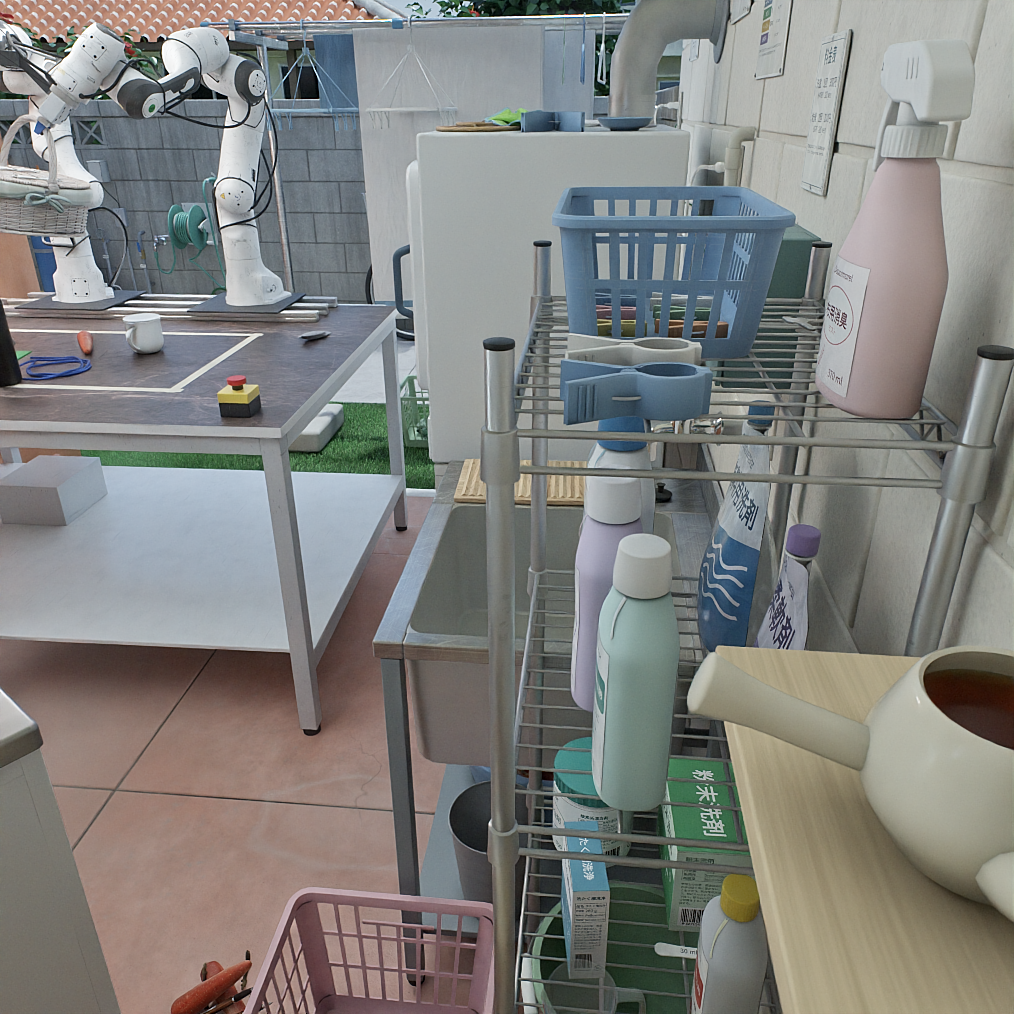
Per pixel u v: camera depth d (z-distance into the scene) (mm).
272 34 3308
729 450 1444
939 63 455
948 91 453
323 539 2585
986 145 537
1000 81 523
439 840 1666
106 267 6077
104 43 1986
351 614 2625
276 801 1925
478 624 1656
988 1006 279
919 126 481
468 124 1675
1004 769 283
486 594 1684
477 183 1607
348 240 5799
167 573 2403
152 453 3871
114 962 1565
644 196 832
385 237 3580
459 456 1858
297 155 5596
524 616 1680
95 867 1760
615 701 635
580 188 834
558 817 1061
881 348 507
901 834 310
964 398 551
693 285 630
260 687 2297
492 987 1239
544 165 1580
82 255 2688
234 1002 1450
